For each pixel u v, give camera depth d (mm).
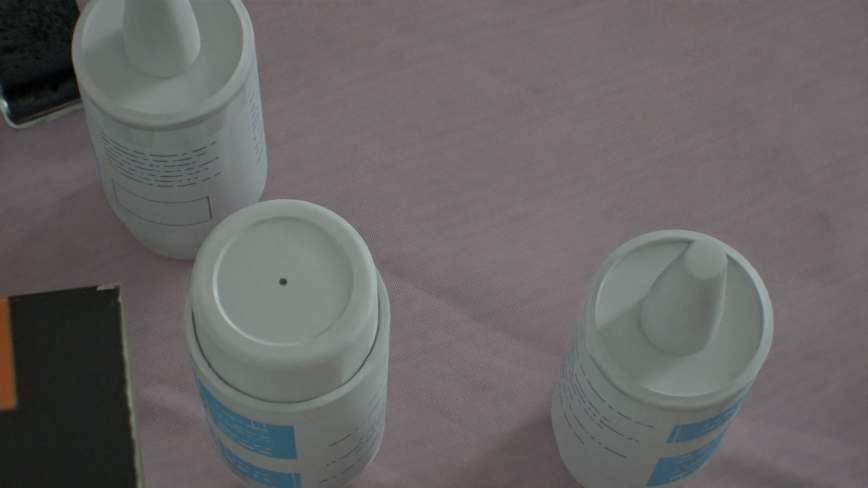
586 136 429
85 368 391
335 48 435
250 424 331
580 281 418
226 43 359
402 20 438
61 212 420
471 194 424
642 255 346
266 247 317
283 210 318
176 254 413
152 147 361
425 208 423
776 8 443
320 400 322
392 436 405
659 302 329
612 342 340
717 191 426
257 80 370
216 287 314
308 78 433
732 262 346
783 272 419
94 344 393
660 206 424
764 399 409
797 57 439
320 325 312
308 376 314
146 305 413
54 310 395
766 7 443
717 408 340
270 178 424
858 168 429
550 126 430
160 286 414
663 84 434
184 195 380
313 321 312
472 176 425
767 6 443
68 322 394
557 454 404
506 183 425
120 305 396
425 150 427
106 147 370
